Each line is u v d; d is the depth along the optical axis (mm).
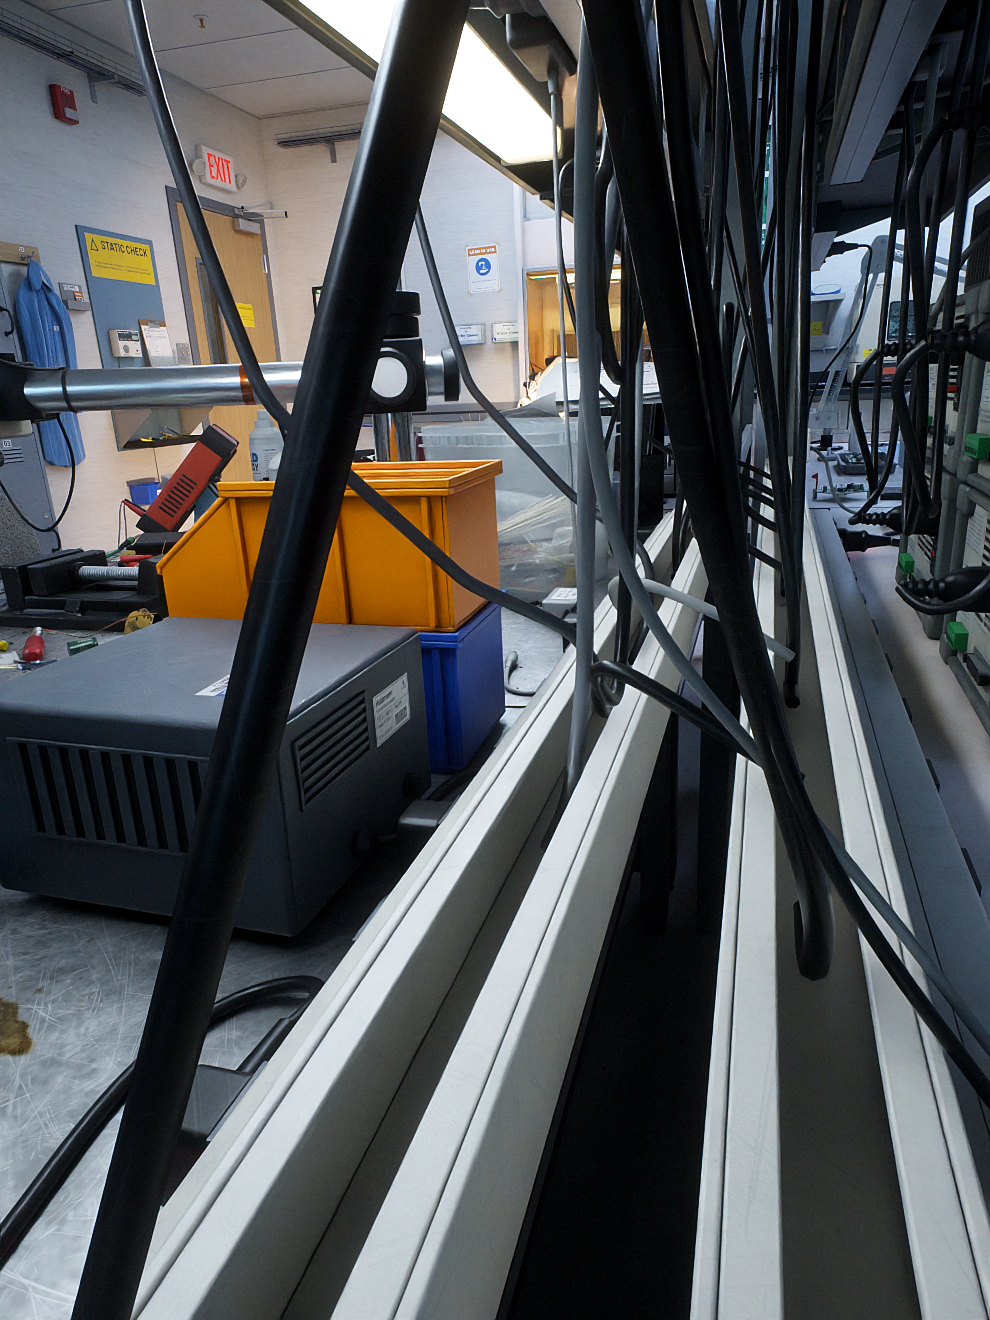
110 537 4767
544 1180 976
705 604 431
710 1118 174
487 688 580
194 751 360
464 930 294
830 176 1062
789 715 487
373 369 68
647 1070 1384
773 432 439
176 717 361
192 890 75
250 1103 244
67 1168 279
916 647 738
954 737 561
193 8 4257
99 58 4589
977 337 480
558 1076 240
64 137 4383
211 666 425
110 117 4671
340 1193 212
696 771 2396
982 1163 217
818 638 468
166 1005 78
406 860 412
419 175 68
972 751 540
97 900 406
